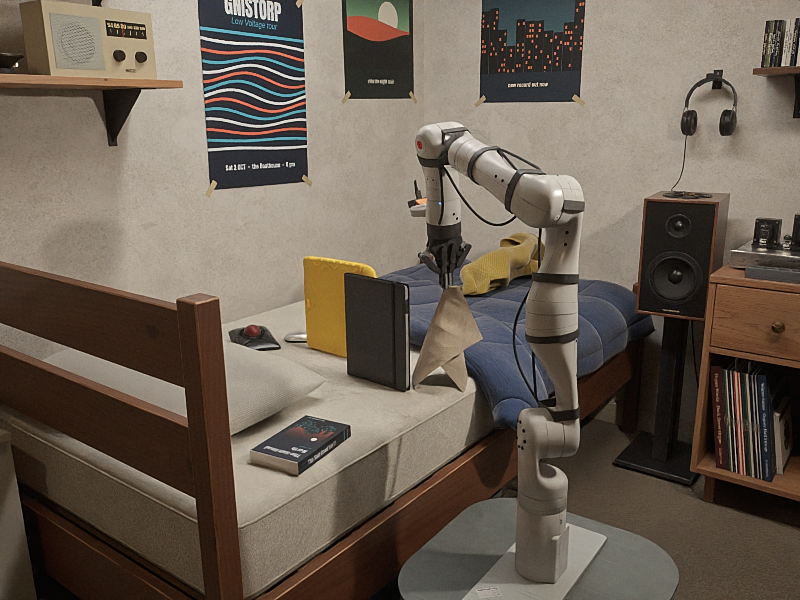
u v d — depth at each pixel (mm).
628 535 1480
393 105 2769
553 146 2627
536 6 2549
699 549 1927
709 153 2306
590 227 2607
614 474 2331
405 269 2751
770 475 2014
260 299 2359
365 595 1384
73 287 1151
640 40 2360
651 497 2189
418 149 1422
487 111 2761
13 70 1512
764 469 2021
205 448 1000
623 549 1433
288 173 2373
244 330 1933
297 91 2350
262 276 2351
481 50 2719
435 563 1395
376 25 2618
